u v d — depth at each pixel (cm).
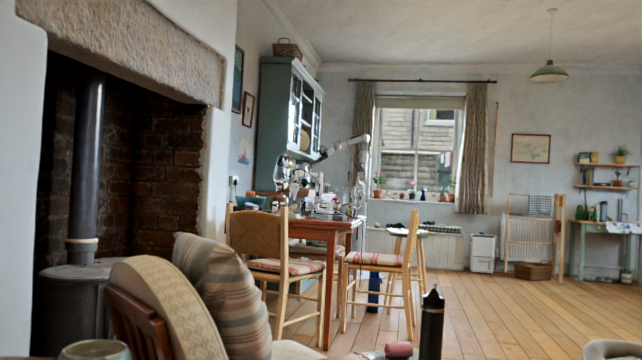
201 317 102.7
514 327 361.6
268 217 260.2
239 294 111.2
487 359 285.9
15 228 136.1
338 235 305.6
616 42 543.5
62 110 217.2
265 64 447.4
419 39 570.1
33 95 140.1
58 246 219.1
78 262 206.5
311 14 507.9
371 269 319.5
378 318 366.4
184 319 100.7
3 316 133.5
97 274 189.0
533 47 576.8
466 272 618.1
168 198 269.5
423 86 678.2
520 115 654.3
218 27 266.8
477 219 660.7
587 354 279.8
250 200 365.2
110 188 254.3
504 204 655.0
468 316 387.7
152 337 104.6
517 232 640.0
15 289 137.1
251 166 442.6
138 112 273.6
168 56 219.5
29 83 138.4
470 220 662.3
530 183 649.8
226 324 113.1
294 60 442.3
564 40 546.2
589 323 386.2
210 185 266.8
